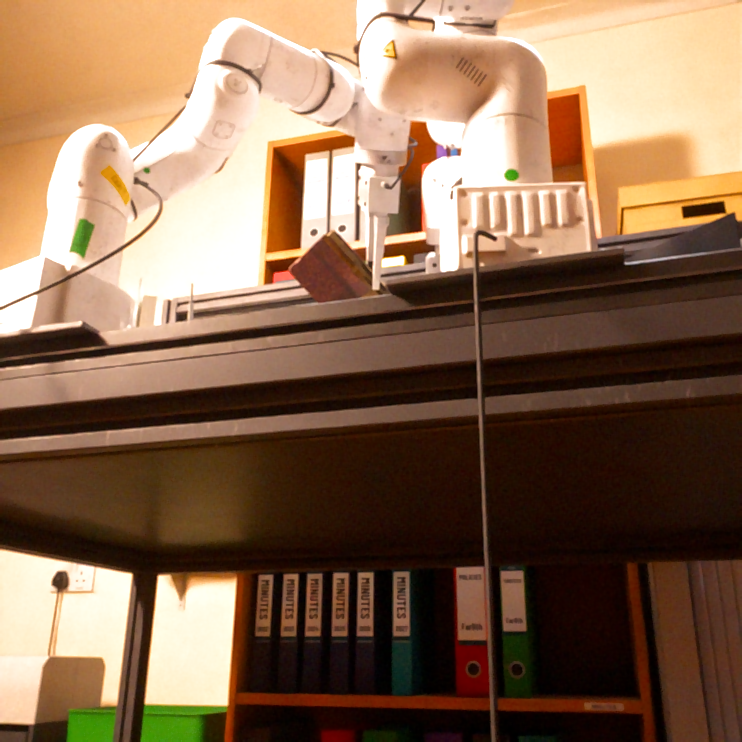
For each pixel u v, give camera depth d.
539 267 0.565
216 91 0.933
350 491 0.971
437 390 0.567
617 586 1.862
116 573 2.271
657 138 2.278
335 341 0.594
